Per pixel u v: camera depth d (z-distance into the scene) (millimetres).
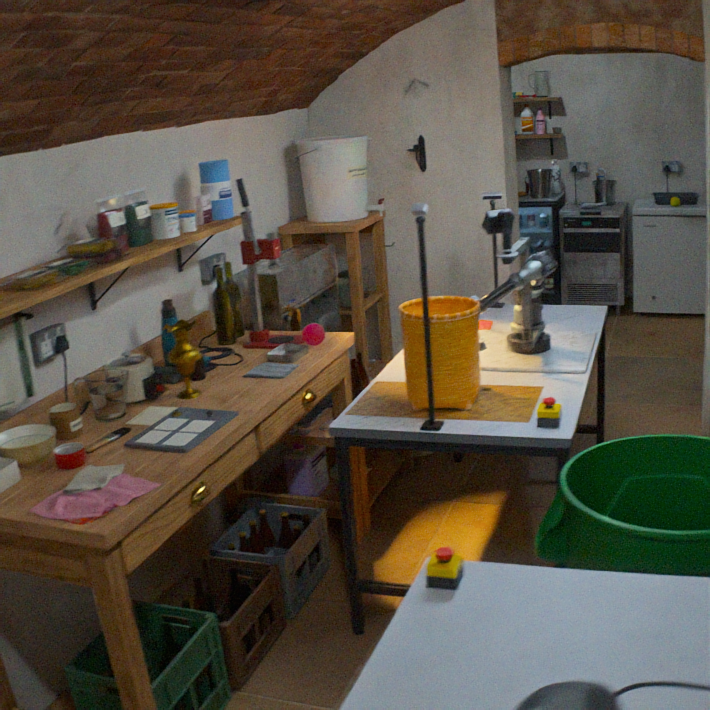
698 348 5826
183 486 2300
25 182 2590
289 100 4235
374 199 4618
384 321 4652
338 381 3372
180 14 2427
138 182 3175
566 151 7093
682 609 1736
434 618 1809
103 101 2697
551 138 7096
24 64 2108
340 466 2859
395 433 2746
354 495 3601
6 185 2507
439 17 4214
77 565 2073
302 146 4187
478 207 4449
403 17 3970
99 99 2658
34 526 2045
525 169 7253
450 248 4564
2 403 2431
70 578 2097
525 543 3571
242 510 3613
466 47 4218
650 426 4620
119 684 2141
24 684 2598
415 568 3465
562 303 6850
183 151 3456
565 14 4010
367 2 3390
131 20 2258
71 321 2844
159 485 2211
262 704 2698
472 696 1549
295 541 3320
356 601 3001
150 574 3316
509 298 4539
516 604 1830
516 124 7162
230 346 3407
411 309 2967
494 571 1969
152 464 2350
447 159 4426
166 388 2947
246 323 3668
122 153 3070
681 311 6523
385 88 4417
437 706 1531
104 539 1975
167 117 3232
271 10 2844
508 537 3633
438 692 1570
